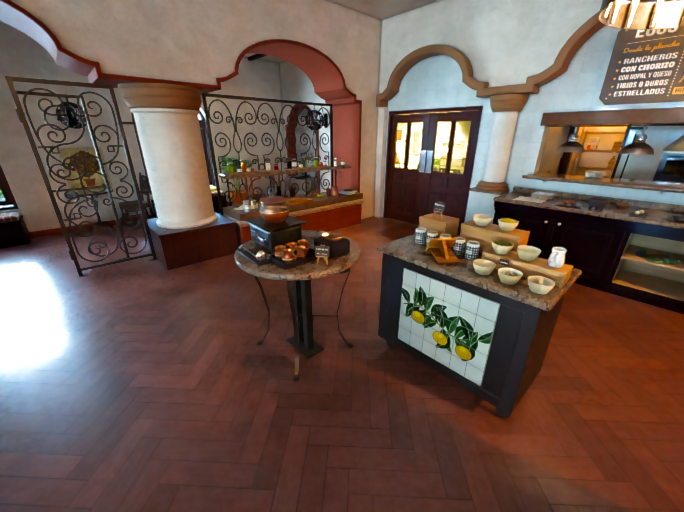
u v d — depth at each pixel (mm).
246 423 1902
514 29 3965
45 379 2235
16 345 2592
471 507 1478
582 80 3678
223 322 2920
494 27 4123
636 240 3658
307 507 1475
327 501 1500
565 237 3691
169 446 1760
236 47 3915
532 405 2037
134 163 5951
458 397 2097
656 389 2170
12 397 2082
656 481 1592
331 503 1491
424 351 2213
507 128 4260
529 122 4189
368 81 5534
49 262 4258
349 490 1546
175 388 2161
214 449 1744
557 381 2236
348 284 3669
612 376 2285
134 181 3939
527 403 2052
